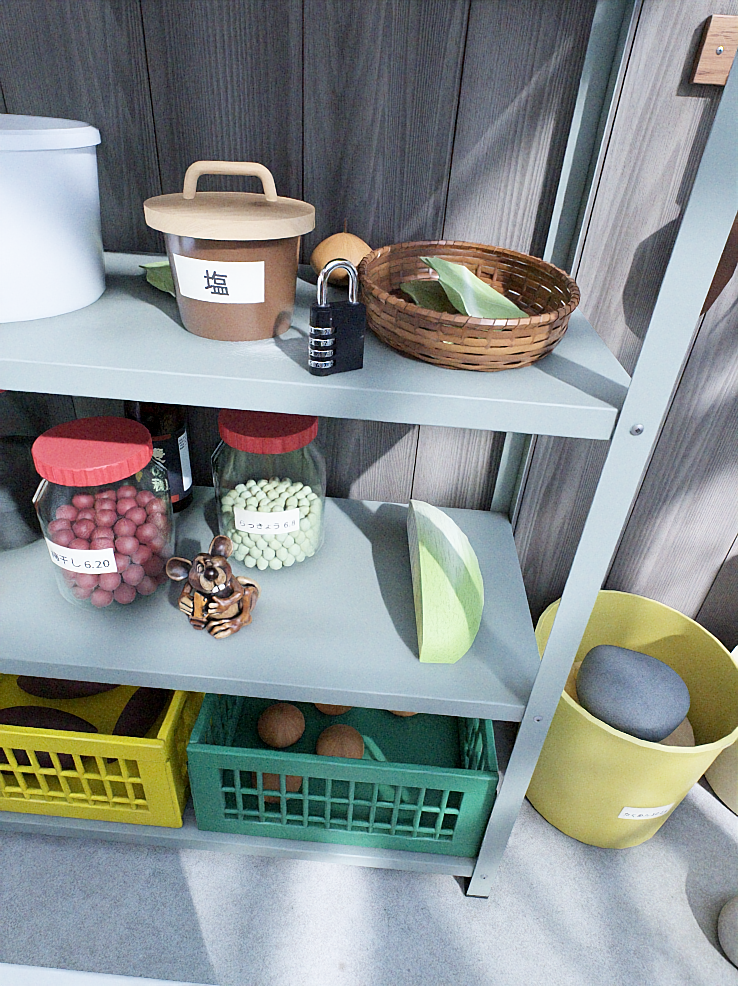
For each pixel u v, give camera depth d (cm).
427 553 75.7
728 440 90.9
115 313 58.4
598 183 73.8
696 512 98.2
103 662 68.3
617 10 62.9
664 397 45.8
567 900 91.0
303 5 66.3
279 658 70.3
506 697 67.6
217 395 48.5
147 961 81.7
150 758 78.9
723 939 86.0
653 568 105.0
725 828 101.7
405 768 77.0
